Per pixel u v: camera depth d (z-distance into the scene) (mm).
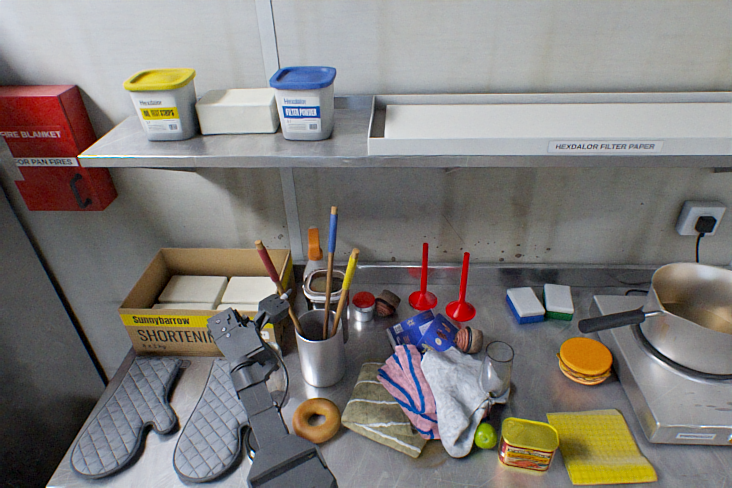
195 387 1112
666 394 975
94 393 1668
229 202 1295
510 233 1304
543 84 1074
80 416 1595
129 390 1076
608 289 1357
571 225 1280
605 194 1222
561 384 1093
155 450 984
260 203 1292
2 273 1274
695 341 971
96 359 1697
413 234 1323
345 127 1023
